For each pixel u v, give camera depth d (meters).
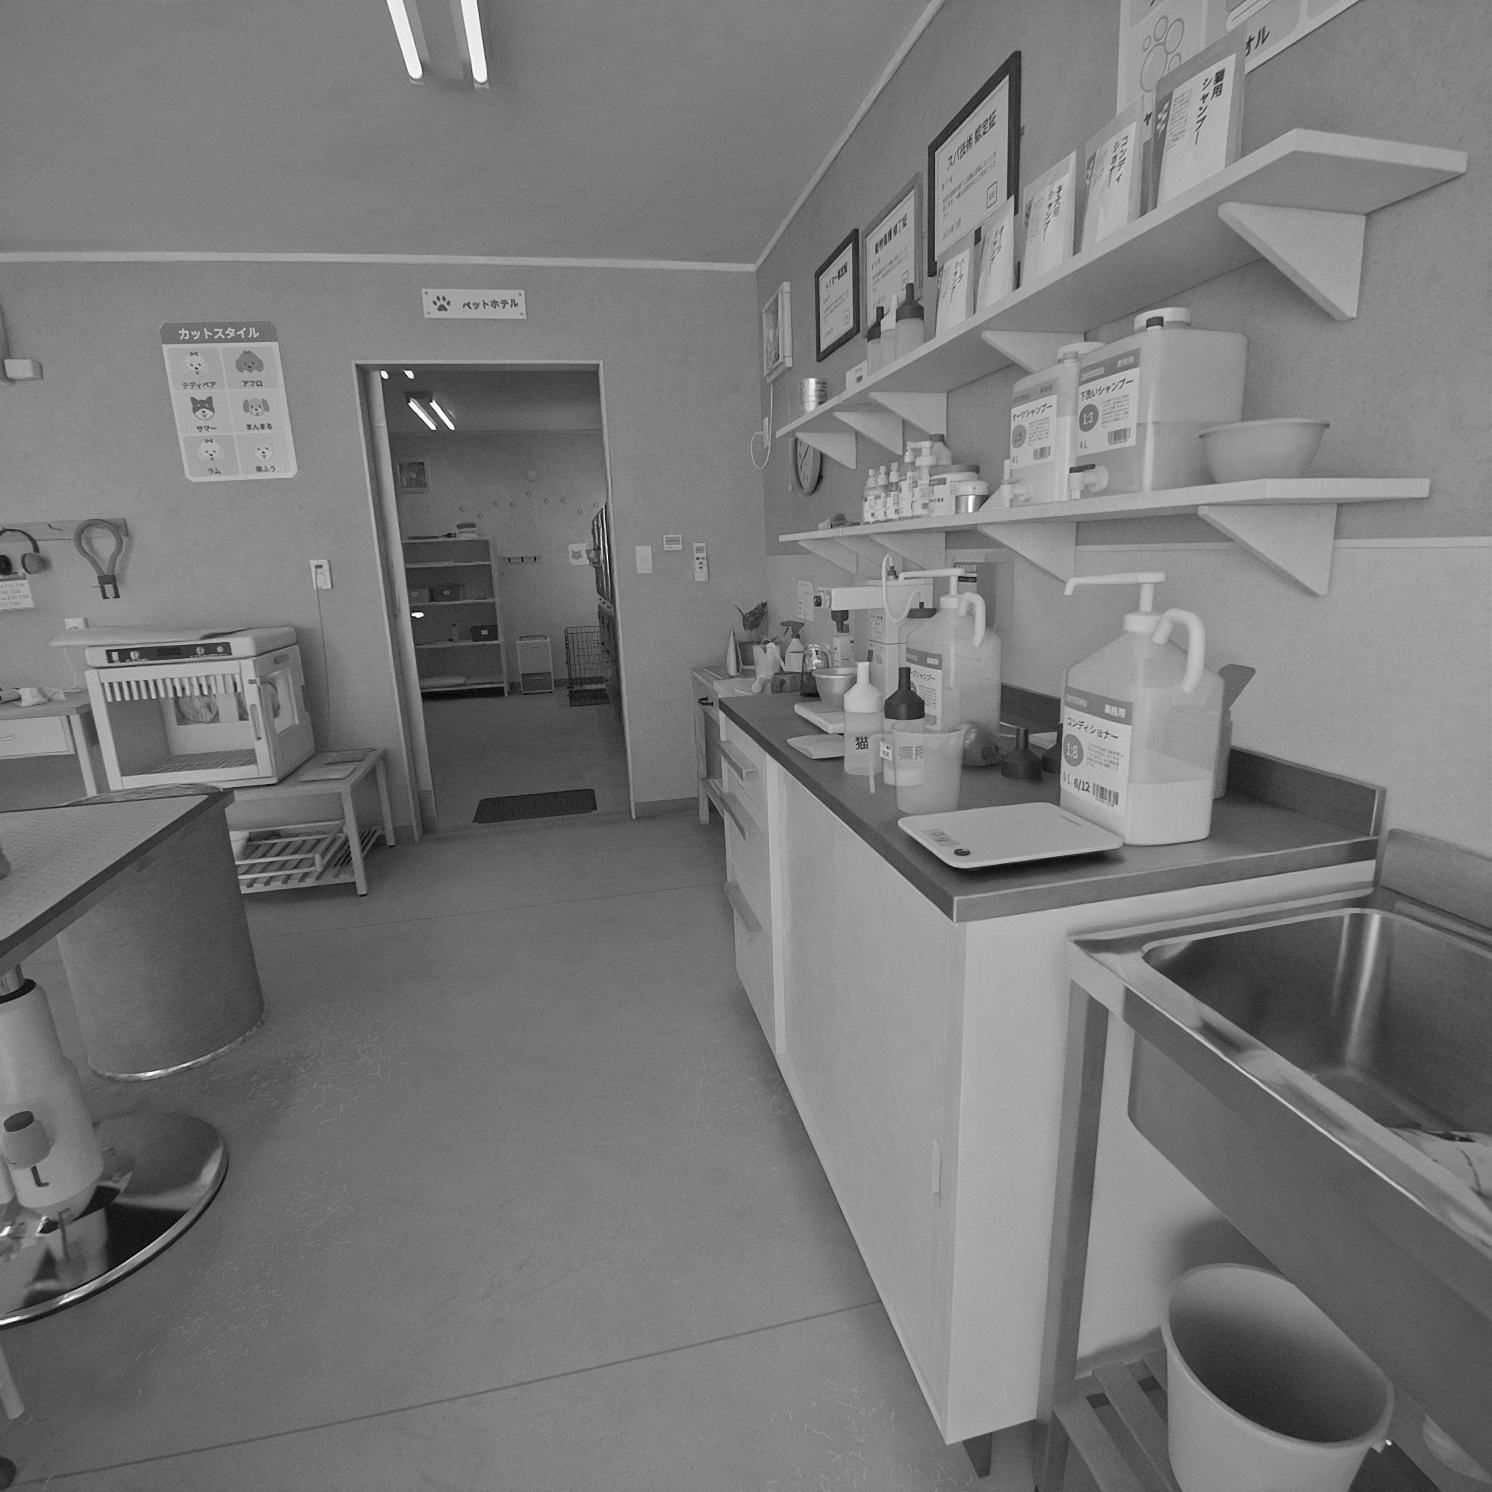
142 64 1.843
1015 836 0.949
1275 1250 0.651
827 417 2.194
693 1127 1.746
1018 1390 1.021
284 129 2.176
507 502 7.583
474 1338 1.272
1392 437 0.894
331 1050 2.071
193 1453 1.099
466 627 7.748
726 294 3.434
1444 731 0.869
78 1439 1.116
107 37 1.735
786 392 3.175
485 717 6.589
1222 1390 0.928
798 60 1.985
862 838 1.092
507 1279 1.380
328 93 2.021
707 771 3.886
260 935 2.752
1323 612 1.003
